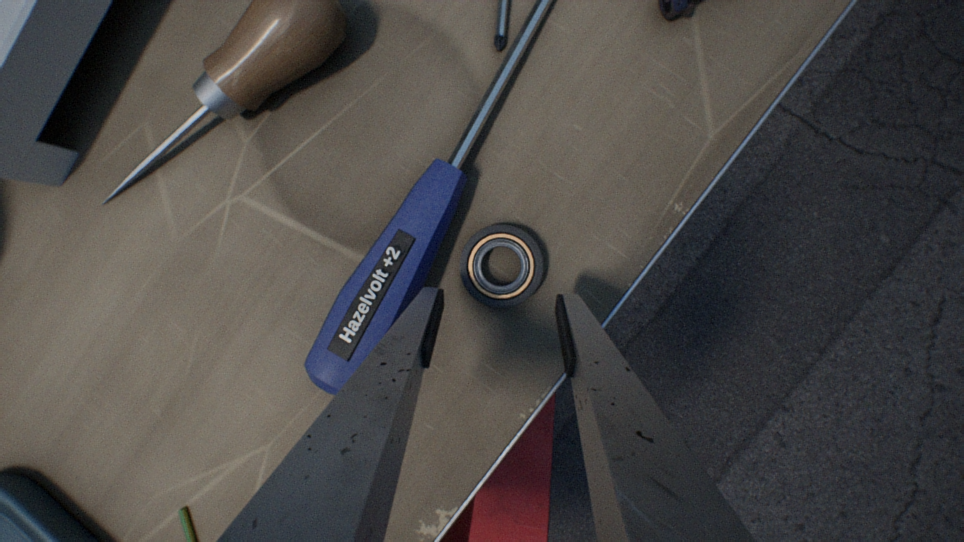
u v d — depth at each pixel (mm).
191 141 180
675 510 66
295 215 174
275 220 175
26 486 183
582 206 159
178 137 171
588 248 159
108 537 184
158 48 183
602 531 75
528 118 162
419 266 146
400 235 144
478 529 928
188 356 180
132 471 182
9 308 191
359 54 171
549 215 161
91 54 187
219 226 178
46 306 189
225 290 178
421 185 148
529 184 162
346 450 77
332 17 147
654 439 79
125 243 184
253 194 176
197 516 178
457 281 165
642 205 156
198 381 179
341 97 172
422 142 167
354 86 171
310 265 173
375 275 140
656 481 70
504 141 163
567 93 160
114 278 184
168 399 181
